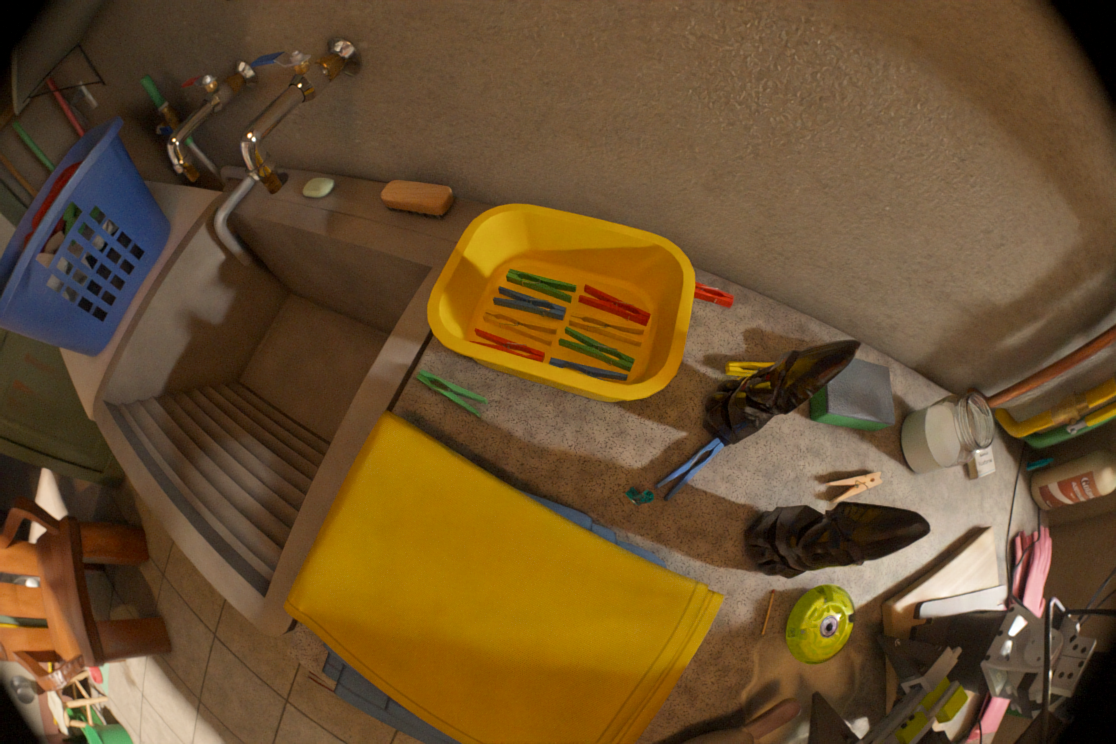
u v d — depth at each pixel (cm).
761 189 28.7
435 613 25.4
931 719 12.6
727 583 29.3
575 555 26.2
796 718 23.2
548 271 40.8
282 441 58.5
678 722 24.6
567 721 21.8
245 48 29.0
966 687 15.0
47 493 109.2
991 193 14.9
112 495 112.8
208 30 25.5
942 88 12.1
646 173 33.0
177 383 54.4
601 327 36.9
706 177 30.4
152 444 39.6
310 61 30.7
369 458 29.0
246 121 43.5
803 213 28.4
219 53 29.7
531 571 26.1
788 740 22.3
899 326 32.3
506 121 33.3
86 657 47.9
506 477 33.6
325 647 26.2
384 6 23.2
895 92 14.9
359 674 25.0
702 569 29.9
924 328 30.2
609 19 20.6
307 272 61.0
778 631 27.1
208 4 21.3
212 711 80.2
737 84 21.4
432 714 22.4
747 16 16.3
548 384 35.3
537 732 21.6
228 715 80.9
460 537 27.2
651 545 31.0
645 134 29.1
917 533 14.2
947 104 12.8
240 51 29.5
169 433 44.5
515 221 36.9
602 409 35.6
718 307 39.1
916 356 34.0
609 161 33.5
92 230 35.1
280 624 28.2
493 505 27.9
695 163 29.6
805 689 24.3
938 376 34.1
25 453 58.3
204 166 61.7
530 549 26.6
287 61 25.1
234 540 34.9
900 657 19.5
